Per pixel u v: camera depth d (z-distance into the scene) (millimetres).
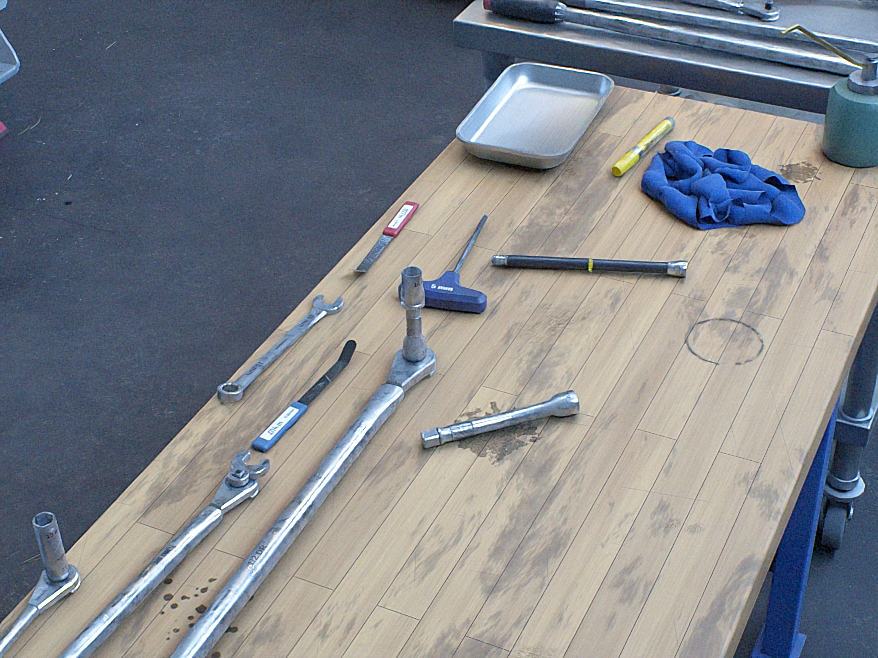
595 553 1235
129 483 2592
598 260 1564
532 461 1330
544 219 1659
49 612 1197
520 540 1249
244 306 3018
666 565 1221
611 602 1190
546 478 1311
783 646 2206
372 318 1514
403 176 3424
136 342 2928
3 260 3181
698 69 1967
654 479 1306
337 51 3967
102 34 4093
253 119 3668
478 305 1505
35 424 2730
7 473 2622
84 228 3277
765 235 1621
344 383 1429
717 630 1163
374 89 3782
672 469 1316
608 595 1196
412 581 1214
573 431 1362
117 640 1171
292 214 3301
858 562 2391
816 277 1553
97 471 2620
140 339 2935
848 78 1713
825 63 1919
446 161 1770
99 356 2894
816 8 2093
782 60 1943
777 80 1925
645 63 1997
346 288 1559
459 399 1404
